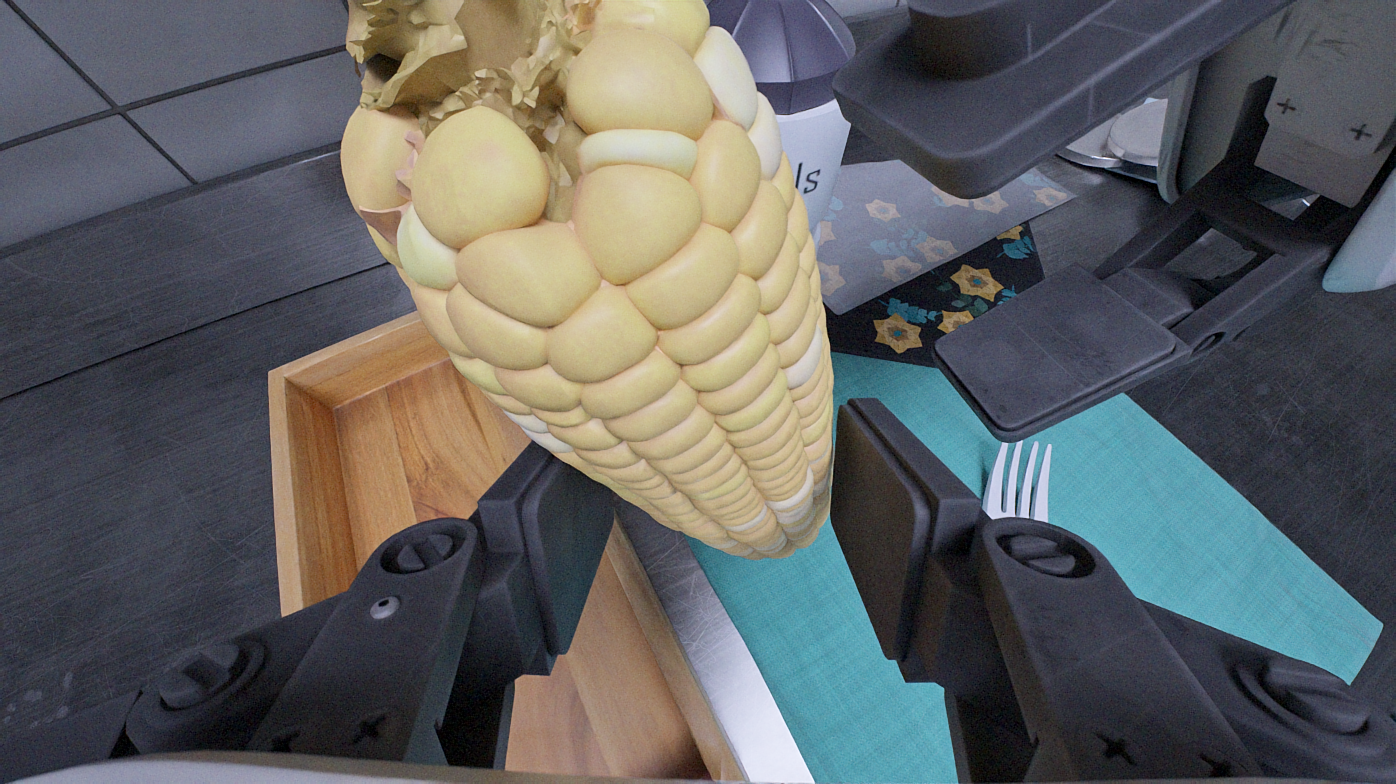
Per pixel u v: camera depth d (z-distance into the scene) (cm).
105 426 29.7
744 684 21.0
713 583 23.2
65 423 29.9
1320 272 7.6
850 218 38.1
